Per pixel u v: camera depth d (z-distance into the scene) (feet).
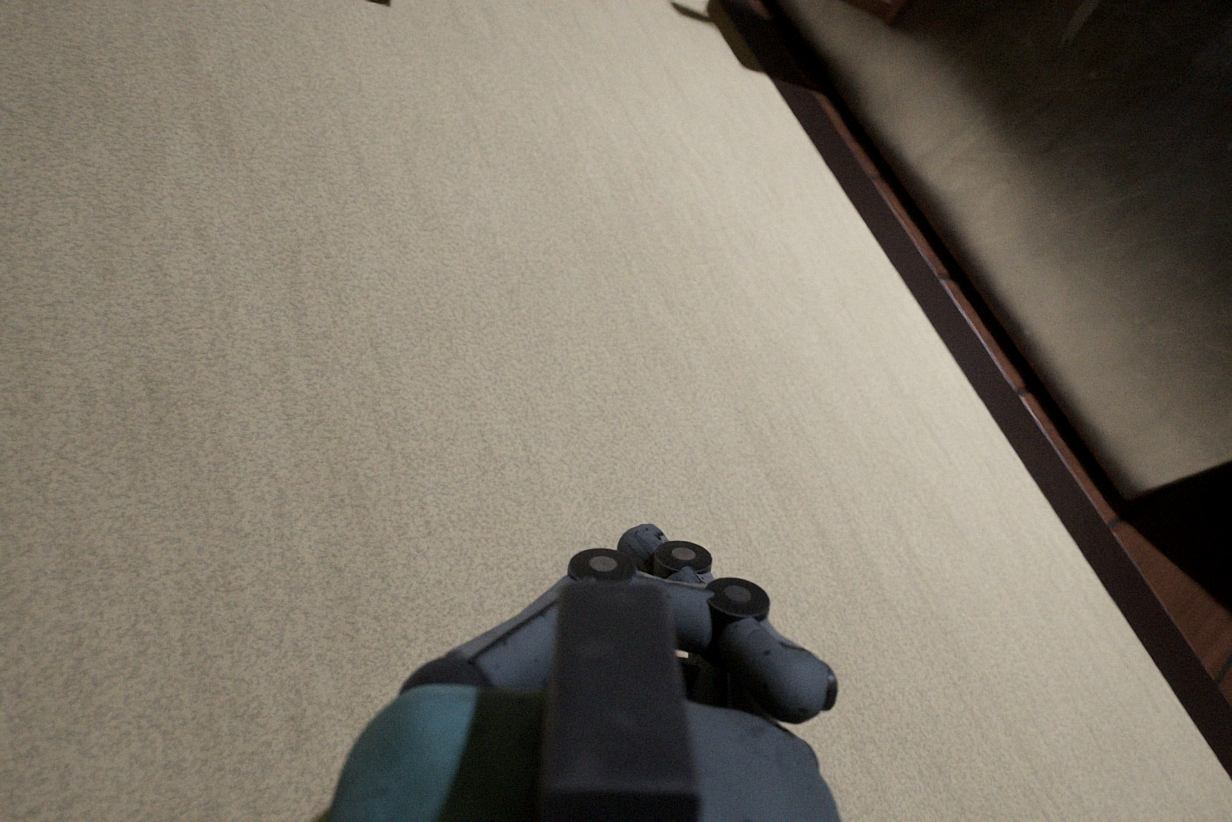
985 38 1.585
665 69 1.485
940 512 1.140
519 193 1.001
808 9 1.958
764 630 0.393
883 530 1.033
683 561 0.568
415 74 1.019
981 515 1.203
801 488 0.984
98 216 0.650
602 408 0.862
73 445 0.541
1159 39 1.331
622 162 1.194
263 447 0.618
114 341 0.599
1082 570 1.288
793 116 1.737
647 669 0.223
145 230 0.668
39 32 0.721
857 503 1.035
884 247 1.602
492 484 0.722
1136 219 1.394
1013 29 1.536
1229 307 1.294
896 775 0.800
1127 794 1.006
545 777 0.182
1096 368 1.482
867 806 0.756
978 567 1.113
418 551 0.643
